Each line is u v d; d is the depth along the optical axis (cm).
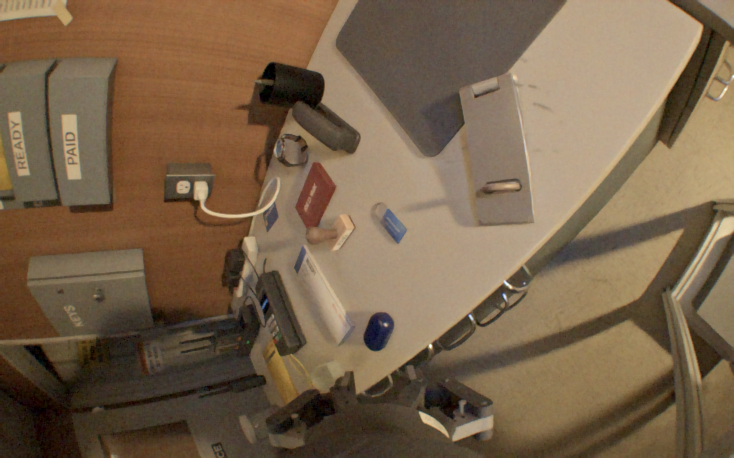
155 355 159.7
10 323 42.5
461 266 34.5
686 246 68.6
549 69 25.1
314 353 61.2
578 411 95.1
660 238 76.3
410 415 11.3
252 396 170.9
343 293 51.6
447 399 18.8
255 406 166.7
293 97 50.1
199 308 99.9
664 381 69.6
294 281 65.0
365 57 44.1
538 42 25.4
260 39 48.3
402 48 38.5
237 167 67.7
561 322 104.7
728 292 43.1
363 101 45.4
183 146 55.2
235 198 74.3
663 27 15.6
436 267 37.1
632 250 84.4
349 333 50.6
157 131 49.0
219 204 72.5
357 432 9.7
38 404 71.5
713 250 52.8
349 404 16.1
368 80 43.9
